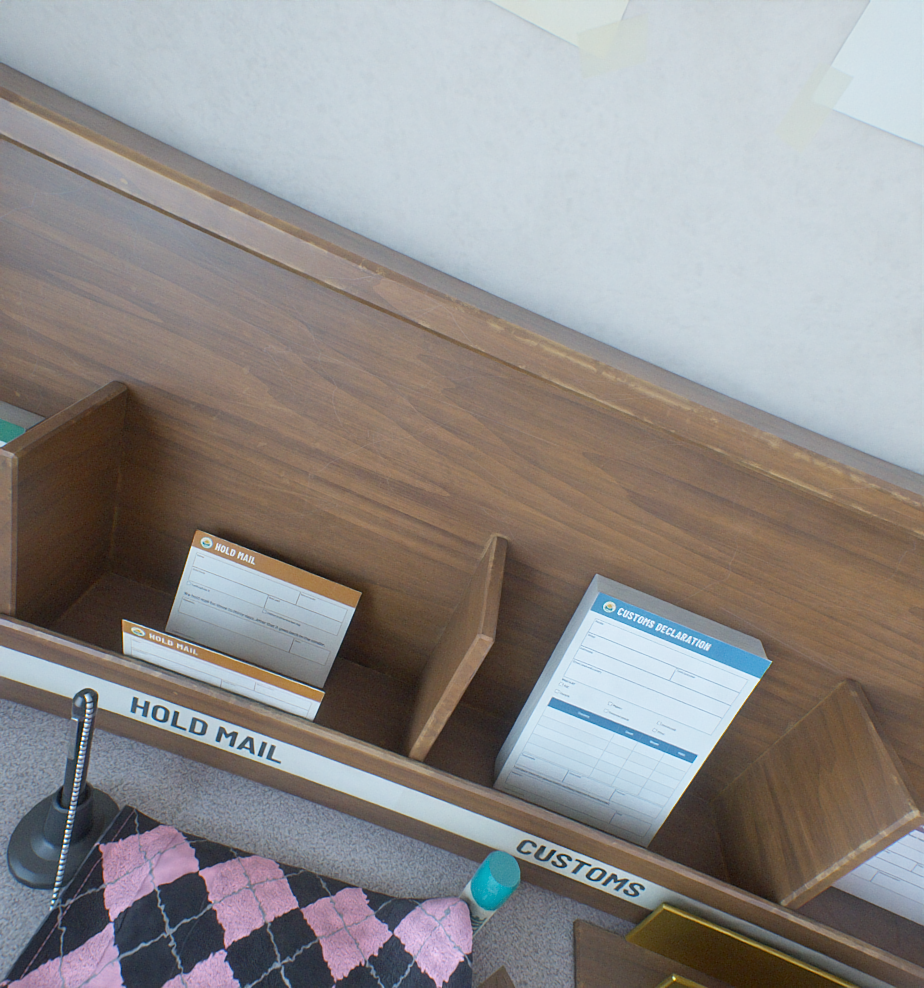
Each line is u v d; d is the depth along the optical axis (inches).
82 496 18.94
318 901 17.55
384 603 22.00
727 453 15.85
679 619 19.77
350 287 15.02
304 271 14.98
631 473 18.14
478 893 17.15
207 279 16.97
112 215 16.49
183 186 14.42
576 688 20.30
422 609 21.90
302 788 19.99
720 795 24.31
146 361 18.46
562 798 21.71
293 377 18.06
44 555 18.28
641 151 14.57
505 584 20.84
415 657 23.14
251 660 22.04
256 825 19.29
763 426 15.87
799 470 15.83
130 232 16.64
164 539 21.86
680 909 19.38
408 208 15.82
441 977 15.85
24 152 16.06
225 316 17.42
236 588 21.19
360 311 16.81
